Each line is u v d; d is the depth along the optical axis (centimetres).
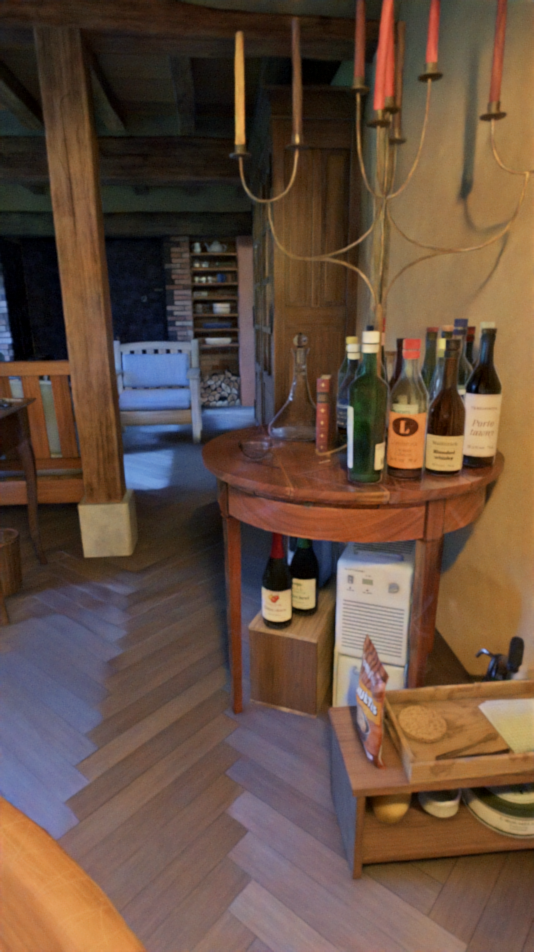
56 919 18.7
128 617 210.4
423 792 120.5
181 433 528.7
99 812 128.4
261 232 339.7
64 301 232.6
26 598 225.7
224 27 208.0
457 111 169.3
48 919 18.8
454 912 106.1
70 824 125.5
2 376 261.5
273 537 148.9
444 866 114.9
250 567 250.2
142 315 708.3
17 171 390.3
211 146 395.8
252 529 293.7
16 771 140.2
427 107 120.1
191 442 491.5
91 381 243.0
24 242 673.0
